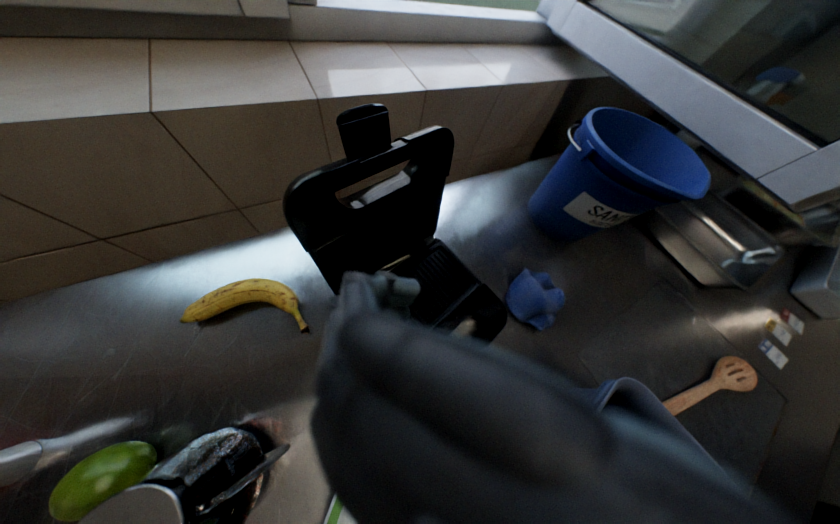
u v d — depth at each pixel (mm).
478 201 536
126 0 292
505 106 546
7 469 215
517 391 51
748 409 402
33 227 316
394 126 449
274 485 255
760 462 361
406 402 57
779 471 360
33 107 244
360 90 374
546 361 379
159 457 250
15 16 278
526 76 527
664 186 316
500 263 460
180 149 317
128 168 308
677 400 375
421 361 58
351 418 64
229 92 313
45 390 259
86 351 282
